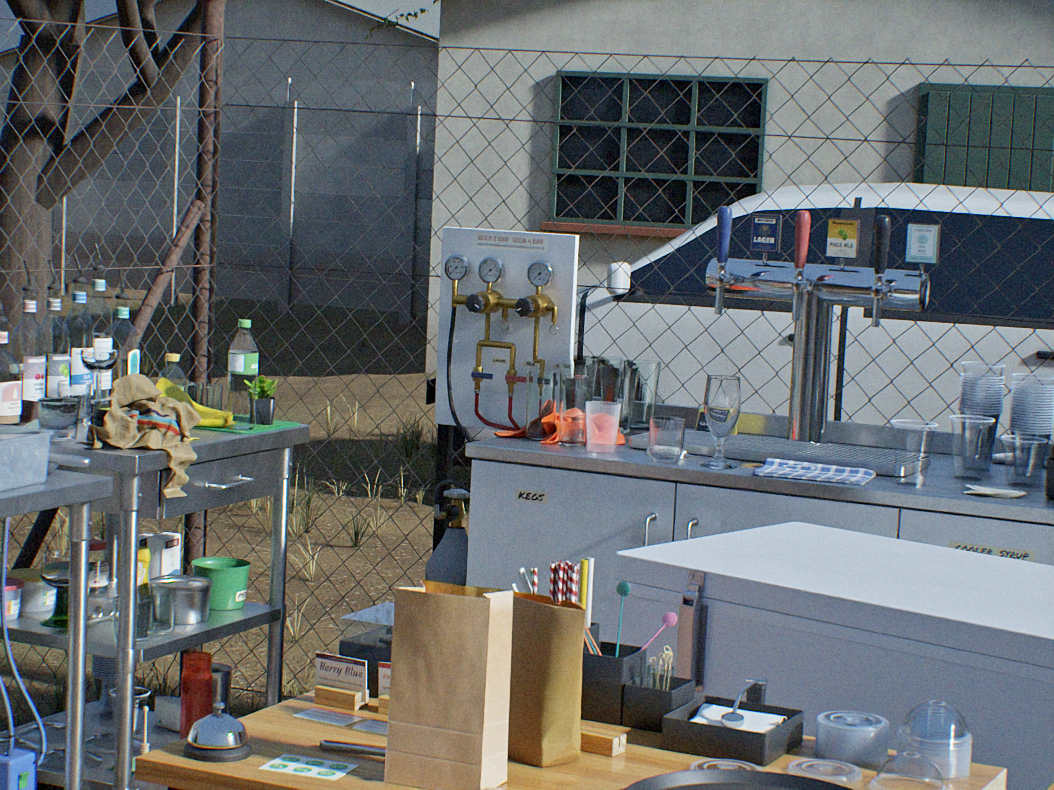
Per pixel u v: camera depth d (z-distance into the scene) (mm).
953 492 4562
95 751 5104
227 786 2841
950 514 4506
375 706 3211
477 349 5475
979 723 3539
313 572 8019
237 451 5025
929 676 3593
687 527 4708
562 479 4868
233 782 2837
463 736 2793
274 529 5286
